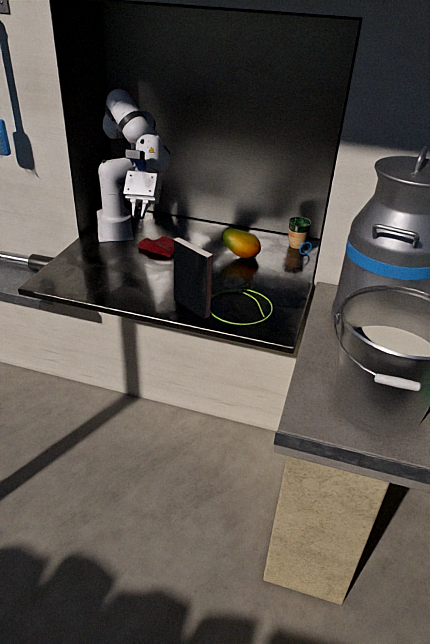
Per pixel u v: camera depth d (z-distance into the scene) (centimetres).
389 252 127.1
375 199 130.6
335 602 161.8
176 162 198.9
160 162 149.4
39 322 226.6
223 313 155.7
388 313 125.6
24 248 205.1
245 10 135.5
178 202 208.3
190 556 173.4
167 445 212.1
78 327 221.1
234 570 170.1
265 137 183.5
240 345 200.2
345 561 148.3
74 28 162.8
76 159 179.8
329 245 165.9
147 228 201.4
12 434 213.5
